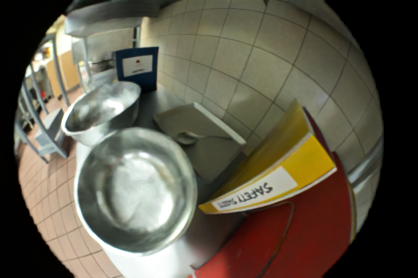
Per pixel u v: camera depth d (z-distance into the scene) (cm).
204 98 51.1
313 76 13.9
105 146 19.2
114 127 24.3
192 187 17.3
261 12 12.5
